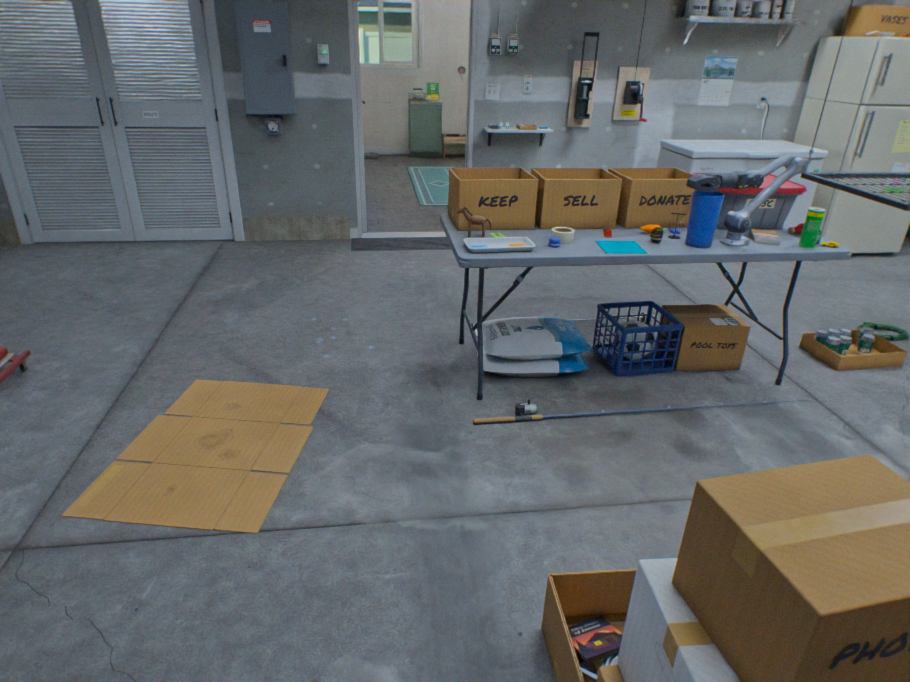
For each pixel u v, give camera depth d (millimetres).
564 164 5244
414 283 4359
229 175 4908
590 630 1742
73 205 4886
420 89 8690
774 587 872
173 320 3697
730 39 4972
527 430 2738
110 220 4955
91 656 1696
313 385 3047
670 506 2308
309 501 2284
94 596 1877
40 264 4524
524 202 2924
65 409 2800
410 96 8872
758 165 4734
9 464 2436
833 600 814
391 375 3157
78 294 4026
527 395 3010
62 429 2659
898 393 3117
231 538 2107
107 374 3095
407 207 6317
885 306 4182
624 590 1768
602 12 4757
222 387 3000
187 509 2224
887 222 5046
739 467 2533
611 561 2055
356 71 4797
